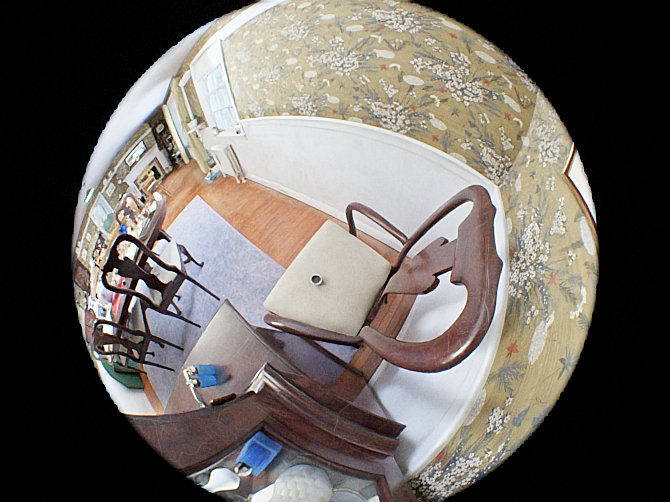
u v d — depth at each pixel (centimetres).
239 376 26.2
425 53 19.5
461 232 24.5
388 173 85.1
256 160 150.5
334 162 101.5
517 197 29.7
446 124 43.6
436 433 16.5
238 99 82.3
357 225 141.6
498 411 8.1
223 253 139.0
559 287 7.8
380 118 60.0
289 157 120.9
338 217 149.2
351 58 36.1
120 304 36.8
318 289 70.7
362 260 76.9
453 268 22.3
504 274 28.0
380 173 88.4
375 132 67.0
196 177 229.3
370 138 72.0
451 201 34.2
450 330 15.7
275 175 155.0
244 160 163.9
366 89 49.4
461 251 22.0
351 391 41.7
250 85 66.5
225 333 30.7
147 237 59.3
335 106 65.3
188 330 102.8
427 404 29.6
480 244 18.1
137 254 54.4
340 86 53.1
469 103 28.4
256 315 112.1
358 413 22.7
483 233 18.3
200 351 28.0
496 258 14.2
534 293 15.4
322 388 26.0
